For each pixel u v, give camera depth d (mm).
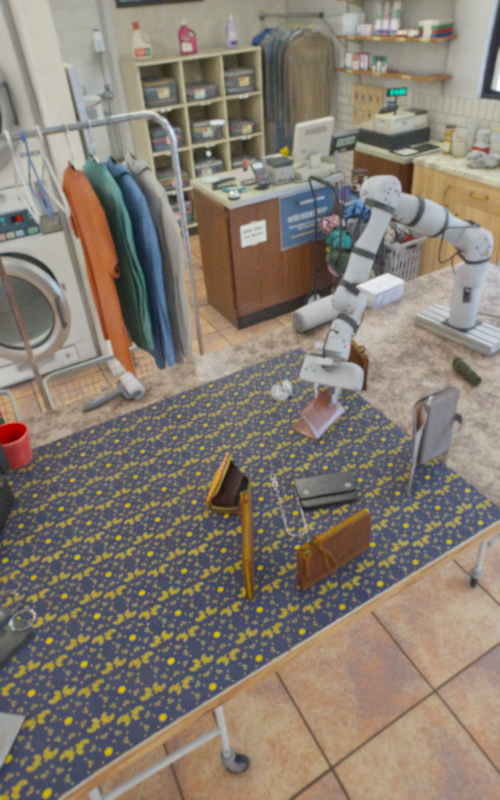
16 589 1259
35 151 3045
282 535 1327
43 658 1122
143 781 1748
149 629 1156
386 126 4139
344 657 2016
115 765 976
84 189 1732
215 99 5087
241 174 3931
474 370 1822
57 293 3149
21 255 3942
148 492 1474
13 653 1132
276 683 1958
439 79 3978
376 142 4265
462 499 1380
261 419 1690
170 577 1255
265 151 6062
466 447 1531
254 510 1396
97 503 1456
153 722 1009
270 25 5472
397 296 2250
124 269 1910
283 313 4139
